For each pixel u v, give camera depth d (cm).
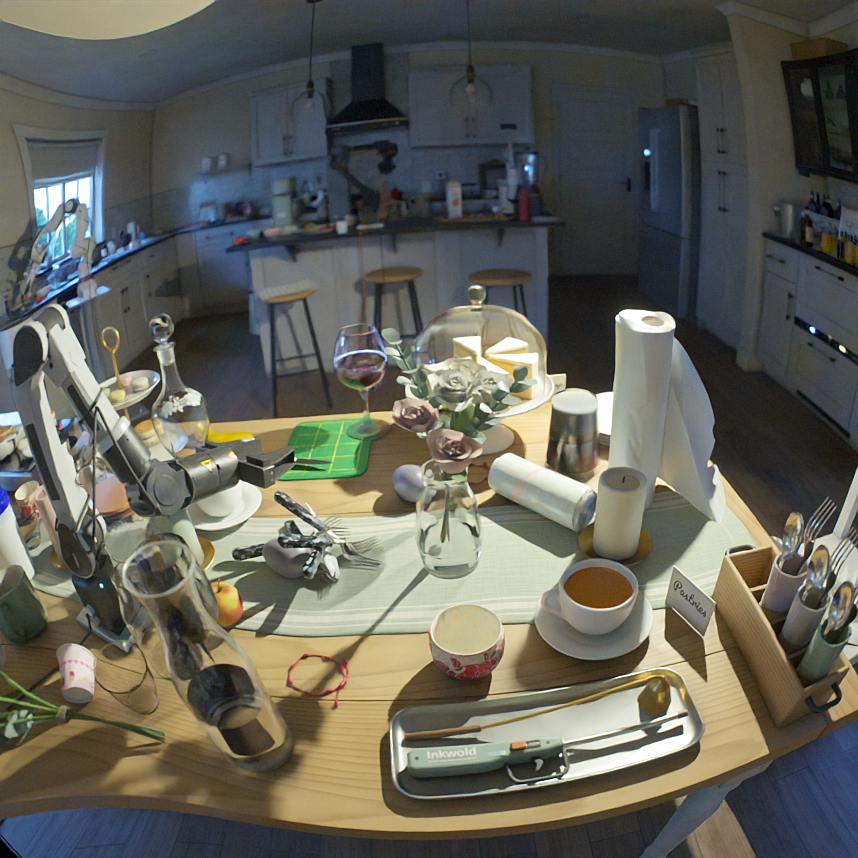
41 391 49.8
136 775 39.0
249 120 491.6
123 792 37.1
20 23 53.0
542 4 327.9
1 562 59.4
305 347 349.7
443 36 448.7
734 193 328.5
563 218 568.3
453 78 468.7
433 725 52.5
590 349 379.1
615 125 530.8
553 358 365.2
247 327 467.5
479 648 62.2
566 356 367.9
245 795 40.3
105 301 345.8
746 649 56.3
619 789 42.7
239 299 510.6
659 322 79.3
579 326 426.9
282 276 329.8
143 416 305.9
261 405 314.3
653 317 79.7
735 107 295.1
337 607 70.0
